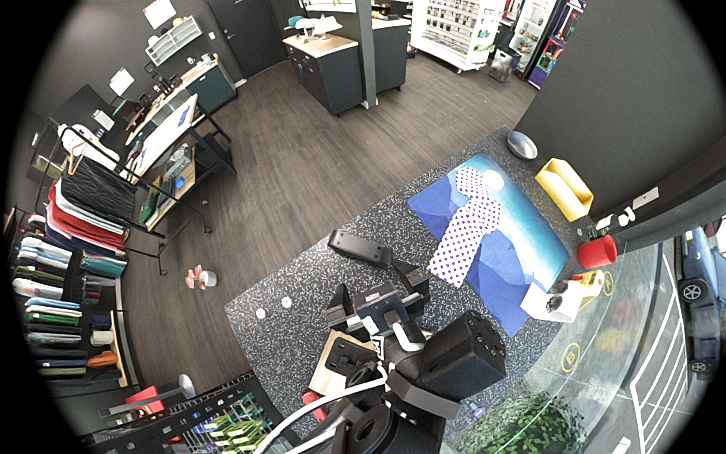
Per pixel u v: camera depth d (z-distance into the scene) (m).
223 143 1.897
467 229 0.400
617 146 0.302
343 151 1.664
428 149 1.638
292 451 0.083
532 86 2.277
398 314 0.158
